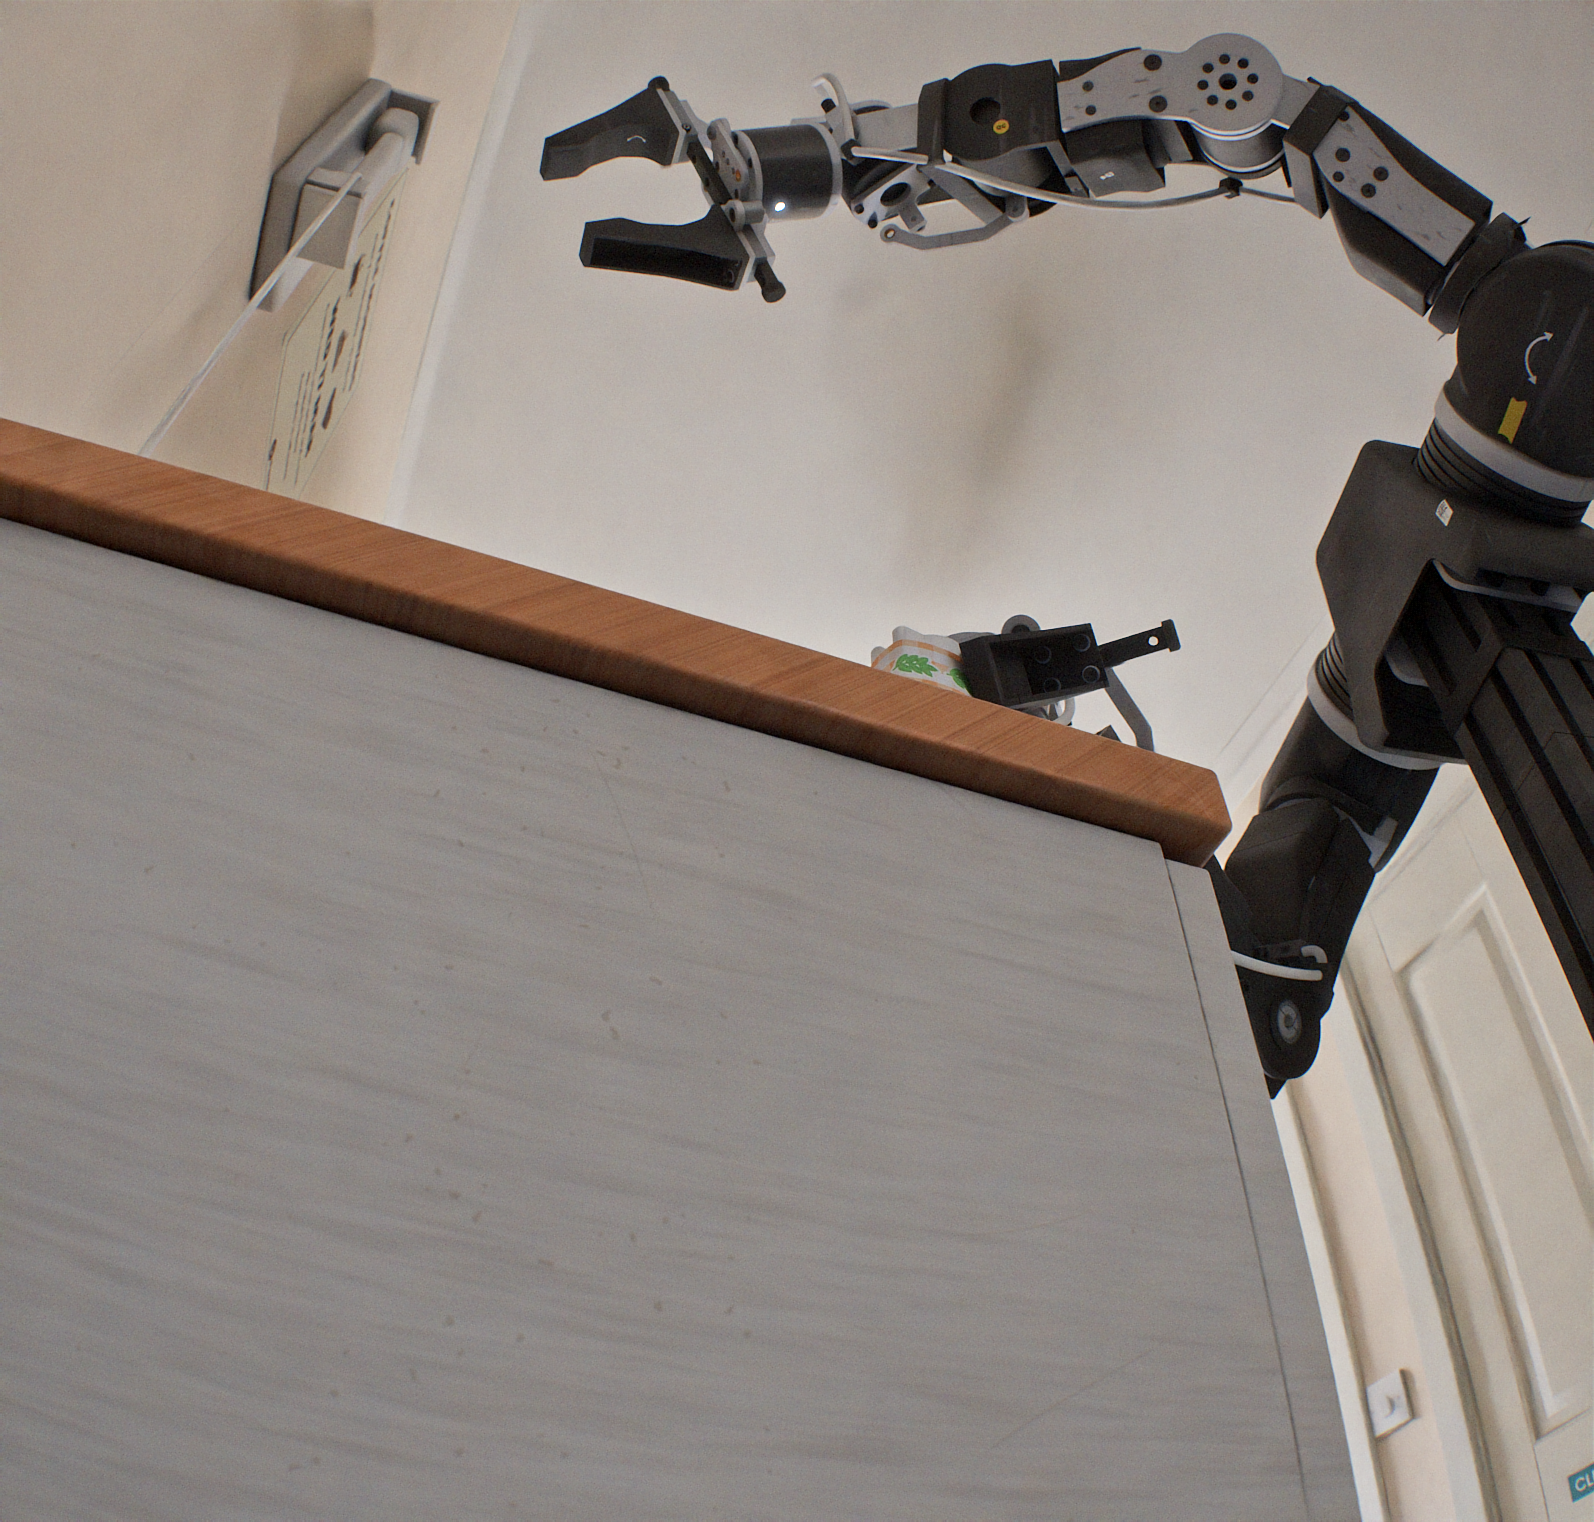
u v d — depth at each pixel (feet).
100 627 1.044
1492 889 6.386
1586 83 5.775
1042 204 2.510
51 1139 0.734
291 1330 0.717
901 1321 0.876
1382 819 2.552
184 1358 0.676
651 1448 0.749
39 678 0.981
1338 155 2.072
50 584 1.054
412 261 5.138
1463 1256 5.779
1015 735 1.340
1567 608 2.156
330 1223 0.777
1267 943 2.358
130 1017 0.818
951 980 1.127
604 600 1.253
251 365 2.932
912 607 8.057
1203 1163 1.077
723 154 2.356
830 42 5.859
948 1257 0.927
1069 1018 1.145
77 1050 0.784
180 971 0.859
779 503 7.566
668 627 1.259
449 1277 0.783
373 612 1.173
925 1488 0.788
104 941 0.849
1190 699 8.557
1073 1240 0.975
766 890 1.124
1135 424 7.236
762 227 2.343
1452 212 1.999
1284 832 2.445
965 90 2.341
